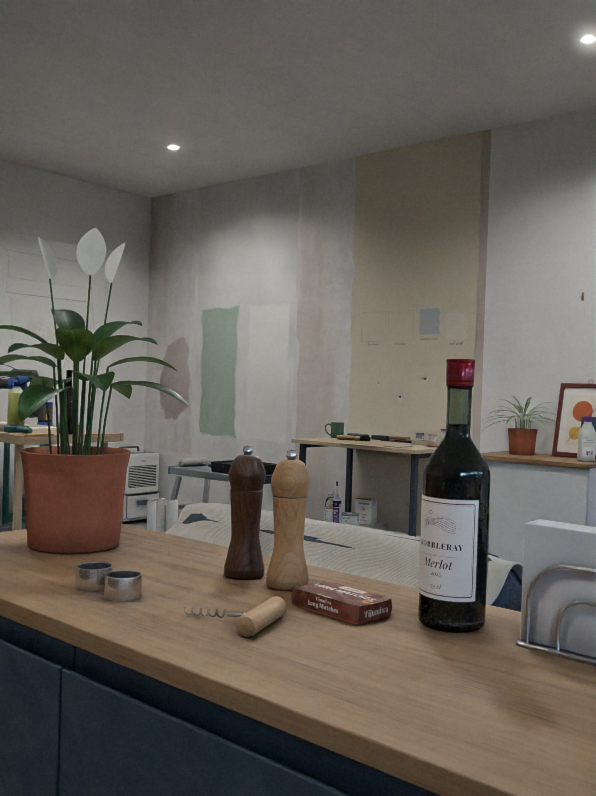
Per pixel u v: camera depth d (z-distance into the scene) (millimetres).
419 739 609
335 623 902
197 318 6024
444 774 565
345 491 5003
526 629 838
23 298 5478
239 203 5743
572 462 3757
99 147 5057
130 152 5145
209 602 972
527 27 3210
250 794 697
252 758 696
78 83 3974
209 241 5945
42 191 5668
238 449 5731
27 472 1226
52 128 4703
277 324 5494
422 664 776
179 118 4452
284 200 5461
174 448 6185
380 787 629
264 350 5572
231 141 4843
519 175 4355
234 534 1101
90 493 1213
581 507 3700
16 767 947
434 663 780
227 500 5800
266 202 5570
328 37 3360
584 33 3247
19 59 3698
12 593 984
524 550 848
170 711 793
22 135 4858
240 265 5731
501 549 3959
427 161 4725
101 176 5776
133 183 5950
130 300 6275
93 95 4135
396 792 619
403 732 621
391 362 4880
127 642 813
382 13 3130
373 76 3764
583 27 3194
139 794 796
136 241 6298
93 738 847
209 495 5924
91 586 1002
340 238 5144
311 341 5295
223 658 775
